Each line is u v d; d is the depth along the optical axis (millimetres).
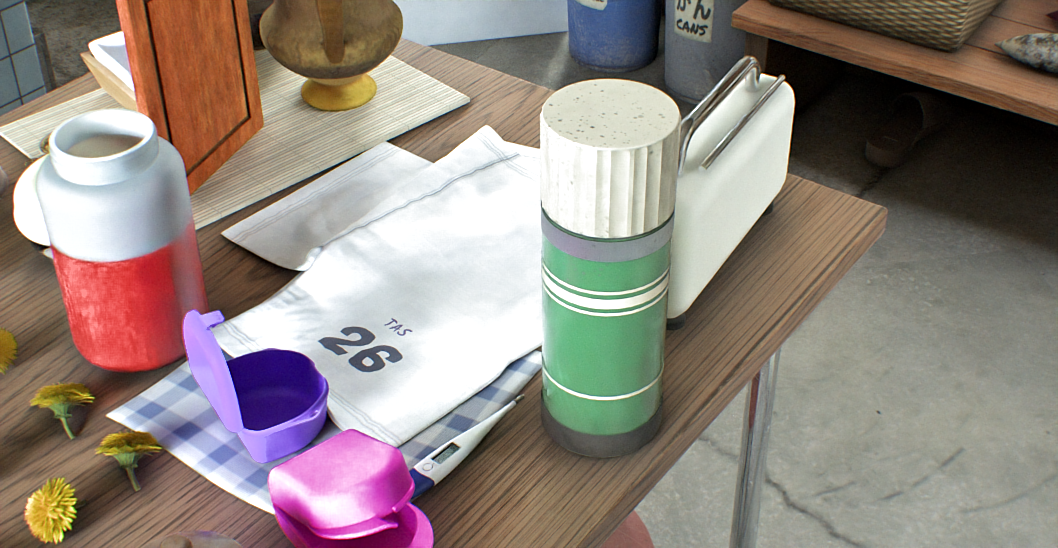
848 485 1880
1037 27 2388
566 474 907
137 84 1063
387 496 803
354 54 1207
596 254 820
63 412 933
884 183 2475
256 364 954
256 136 1232
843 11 2375
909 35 2330
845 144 2580
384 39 1221
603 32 2743
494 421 934
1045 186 2467
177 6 1081
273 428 890
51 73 2661
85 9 3025
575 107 814
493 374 979
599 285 833
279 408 953
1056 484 1881
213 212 1137
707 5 2559
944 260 2290
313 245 1104
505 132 1250
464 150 1193
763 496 1863
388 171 1190
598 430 902
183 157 1134
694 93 2681
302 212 1141
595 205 800
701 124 983
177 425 941
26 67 2251
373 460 818
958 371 2067
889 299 2206
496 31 2904
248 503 886
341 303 1045
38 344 1012
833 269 1089
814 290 1068
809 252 1104
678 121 802
